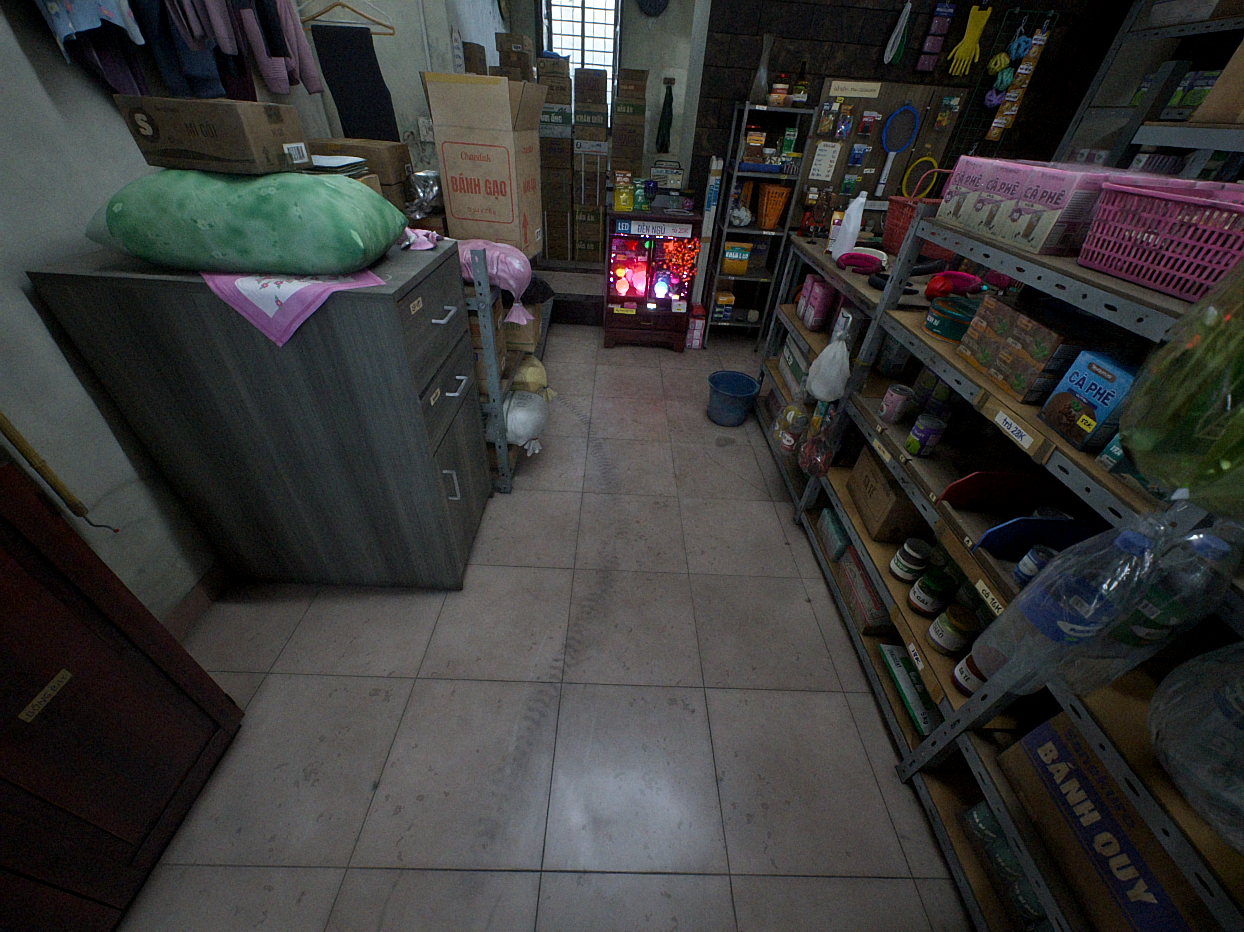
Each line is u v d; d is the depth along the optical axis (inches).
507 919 40.61
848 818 48.03
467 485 67.35
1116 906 30.85
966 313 49.85
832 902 42.79
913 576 55.05
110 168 47.96
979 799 46.66
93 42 44.42
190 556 59.54
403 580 65.88
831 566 69.87
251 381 46.87
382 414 49.20
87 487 47.31
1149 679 34.14
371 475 54.25
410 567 64.17
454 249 56.99
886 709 54.41
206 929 39.05
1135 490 31.20
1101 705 32.35
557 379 119.60
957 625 46.28
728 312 135.29
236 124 37.40
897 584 55.85
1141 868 29.59
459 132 65.18
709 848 45.38
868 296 62.12
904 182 123.02
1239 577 25.56
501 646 60.71
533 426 80.54
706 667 60.13
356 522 58.92
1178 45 95.34
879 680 56.22
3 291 40.06
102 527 48.91
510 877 42.81
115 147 48.34
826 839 46.51
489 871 43.05
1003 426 40.03
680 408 111.77
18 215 40.80
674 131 238.06
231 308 42.38
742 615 66.69
